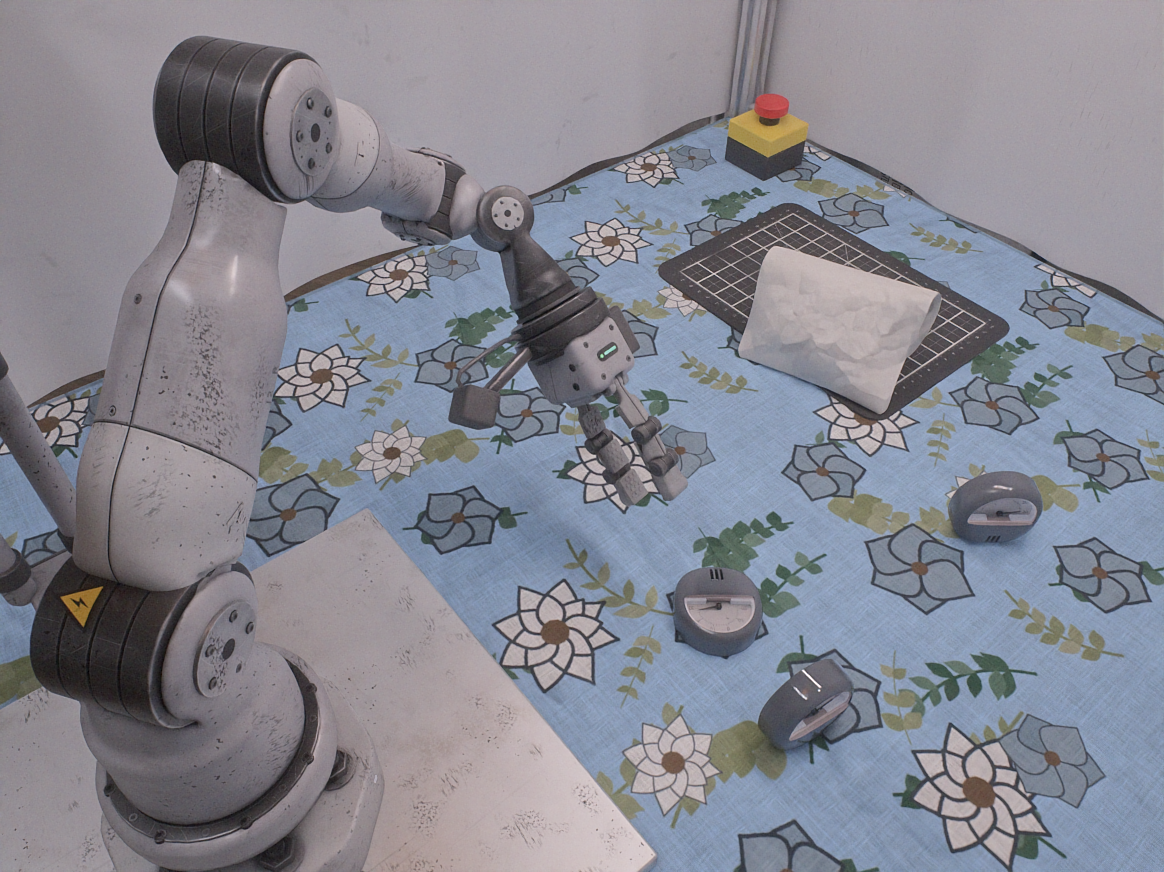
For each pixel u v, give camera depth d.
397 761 0.597
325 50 0.844
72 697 0.409
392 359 0.892
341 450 0.807
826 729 0.615
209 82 0.386
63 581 0.399
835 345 0.830
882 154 1.132
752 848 0.576
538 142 1.061
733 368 0.888
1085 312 0.953
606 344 0.621
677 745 0.622
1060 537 0.749
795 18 1.132
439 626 0.667
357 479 0.784
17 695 0.644
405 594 0.686
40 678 0.402
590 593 0.706
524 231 0.606
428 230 0.591
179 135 0.393
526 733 0.611
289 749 0.483
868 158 1.151
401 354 0.897
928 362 0.892
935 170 1.072
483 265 1.000
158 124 0.393
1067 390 0.871
